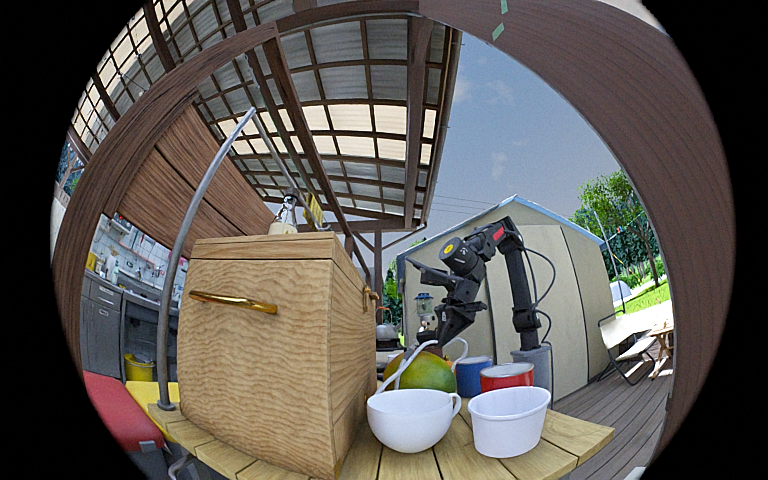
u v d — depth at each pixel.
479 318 1.430
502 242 0.637
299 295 0.168
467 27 0.246
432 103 1.758
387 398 0.226
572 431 0.091
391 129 2.237
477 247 0.452
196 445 0.058
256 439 0.101
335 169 3.101
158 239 0.196
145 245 1.072
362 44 1.286
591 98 0.085
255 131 2.497
